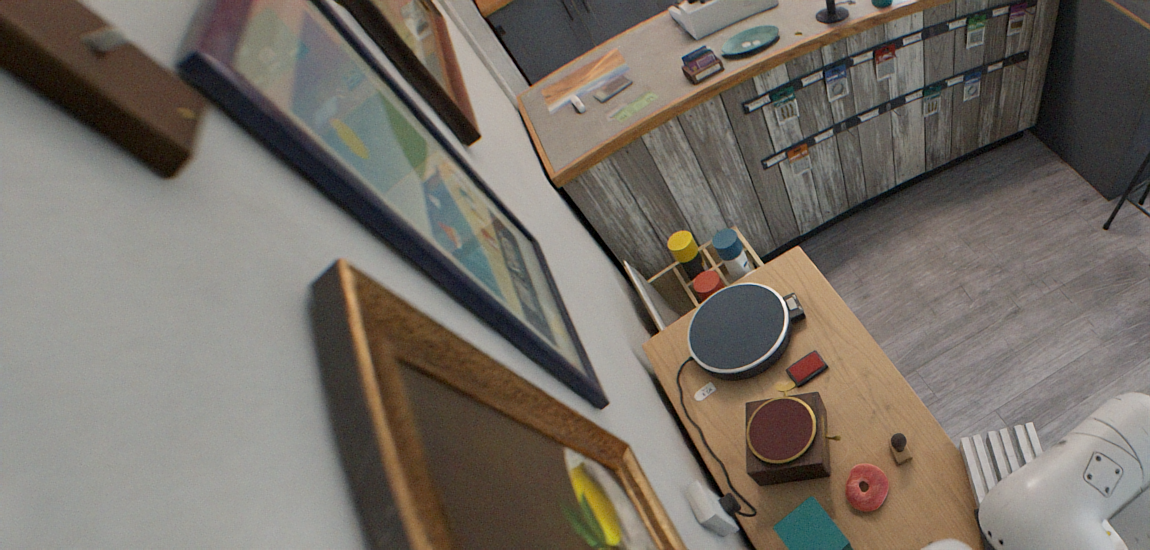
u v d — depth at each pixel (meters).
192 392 0.115
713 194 1.613
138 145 0.095
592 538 0.399
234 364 0.138
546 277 0.660
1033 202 2.195
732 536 1.007
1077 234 2.160
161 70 0.099
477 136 0.593
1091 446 0.425
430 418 0.254
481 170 0.629
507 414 0.353
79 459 0.071
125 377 0.089
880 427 1.080
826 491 1.057
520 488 0.326
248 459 0.134
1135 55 1.521
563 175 1.189
